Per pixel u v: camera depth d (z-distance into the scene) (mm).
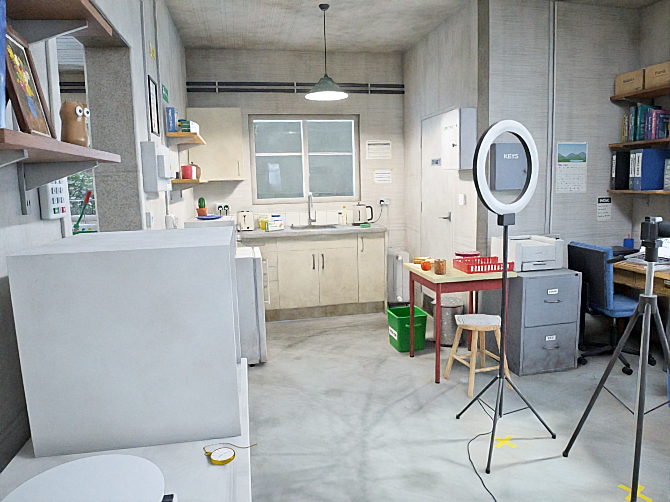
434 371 3357
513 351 3272
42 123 914
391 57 5055
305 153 5069
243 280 3399
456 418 2673
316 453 2368
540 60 3599
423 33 4350
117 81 2204
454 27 3828
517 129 2208
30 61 923
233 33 4203
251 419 2730
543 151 3707
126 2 2171
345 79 4986
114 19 1894
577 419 2609
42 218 1152
